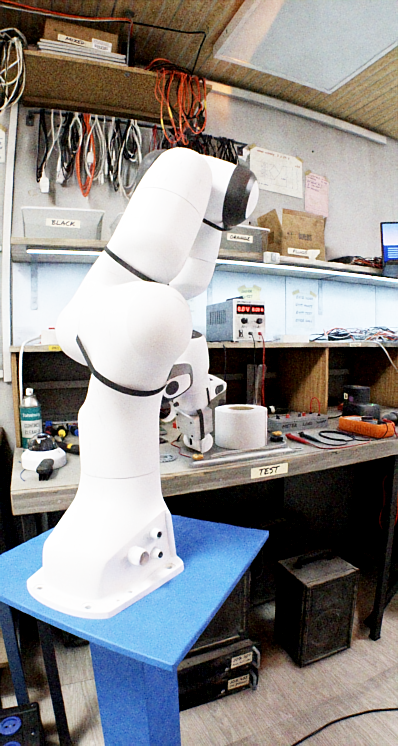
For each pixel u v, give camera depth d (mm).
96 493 524
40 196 1463
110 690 568
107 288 526
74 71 1244
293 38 1342
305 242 1700
